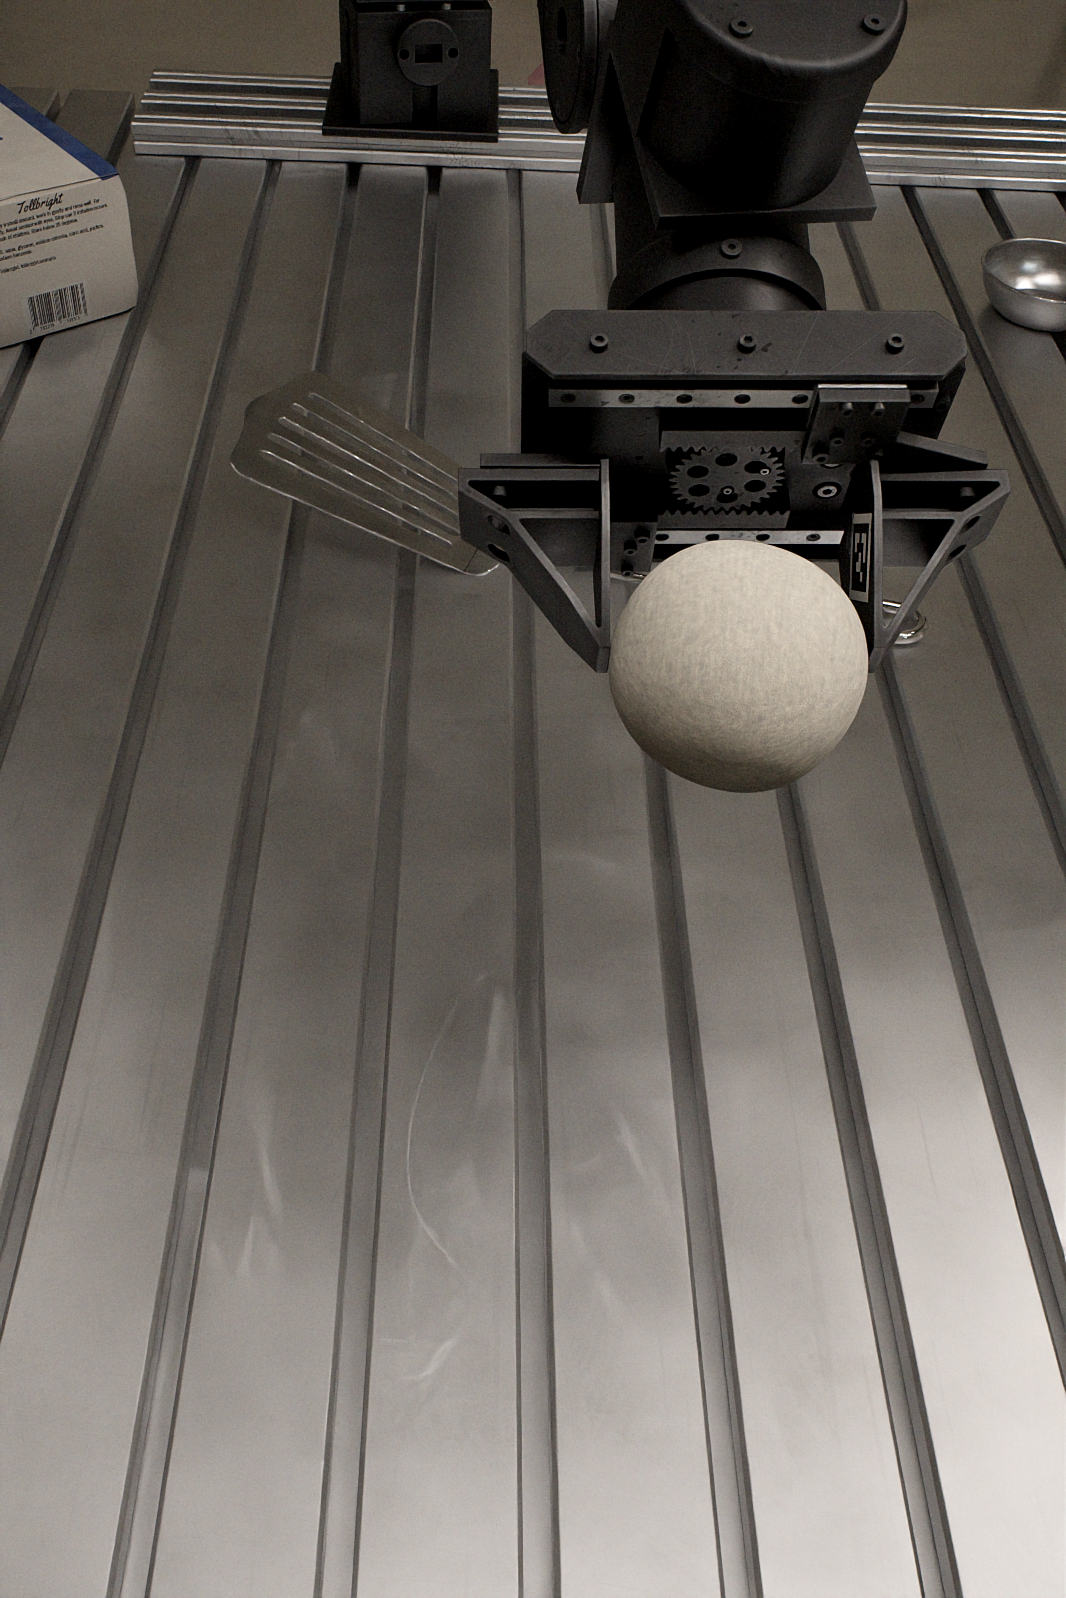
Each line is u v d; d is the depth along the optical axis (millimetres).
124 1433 414
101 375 798
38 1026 507
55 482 728
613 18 465
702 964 539
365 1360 444
